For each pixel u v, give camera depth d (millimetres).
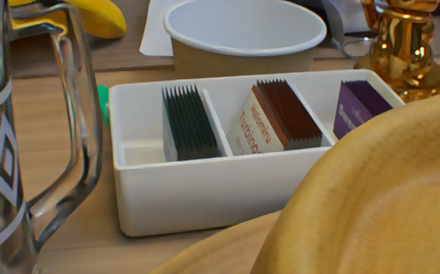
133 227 255
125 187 241
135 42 463
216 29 415
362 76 337
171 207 253
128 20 510
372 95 311
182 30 391
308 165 258
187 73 349
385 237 122
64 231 261
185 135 266
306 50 337
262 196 263
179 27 387
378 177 136
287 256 105
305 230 110
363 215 130
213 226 266
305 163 257
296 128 271
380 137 137
